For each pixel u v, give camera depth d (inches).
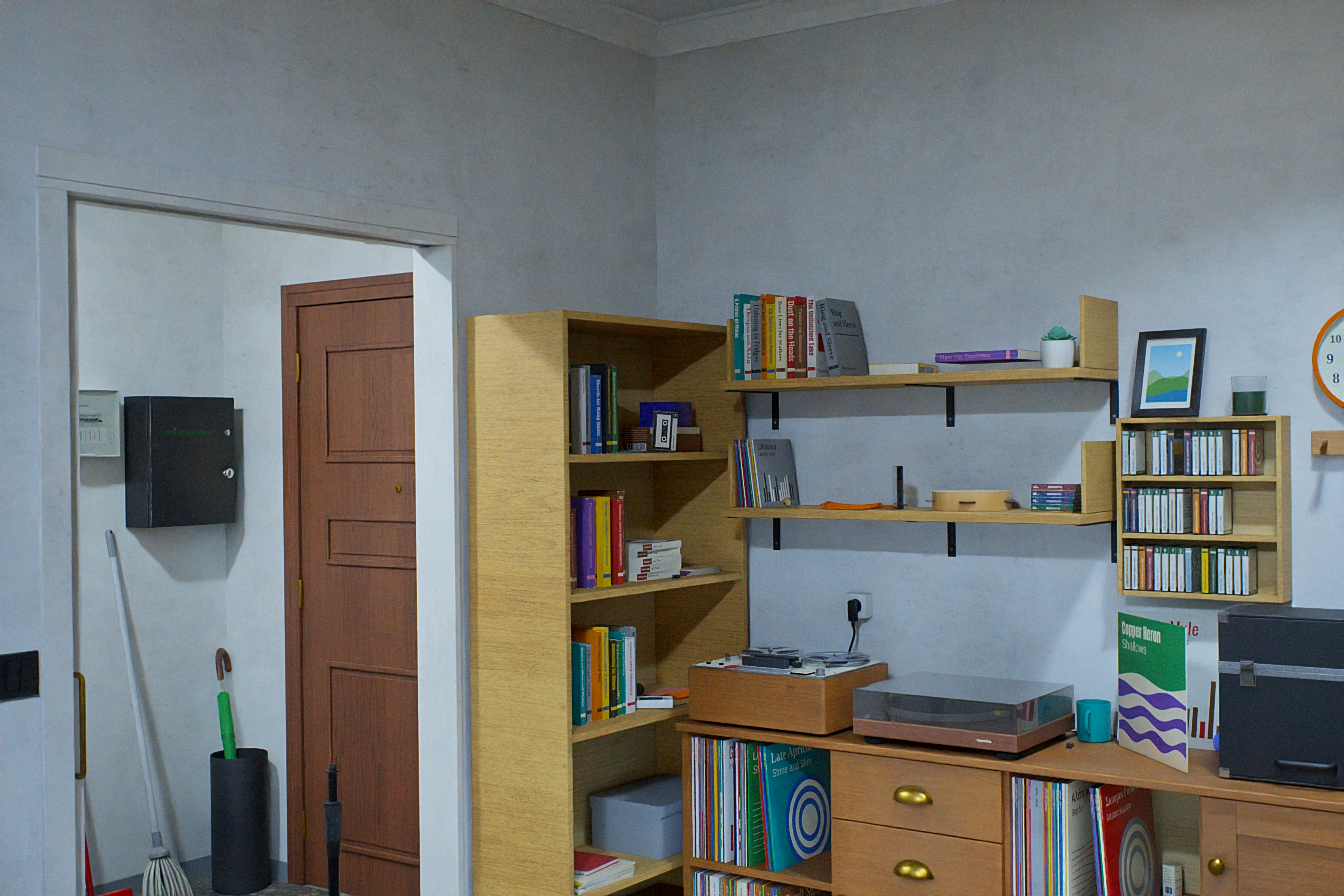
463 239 153.68
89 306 208.75
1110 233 148.25
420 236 148.39
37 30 116.24
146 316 216.02
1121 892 134.35
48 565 116.19
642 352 176.19
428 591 154.13
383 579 207.41
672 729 176.50
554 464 146.36
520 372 148.76
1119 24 147.53
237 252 224.59
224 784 213.14
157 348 217.45
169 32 125.77
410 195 147.77
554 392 146.27
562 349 145.64
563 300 166.24
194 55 127.74
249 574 223.73
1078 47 149.93
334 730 213.41
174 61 126.14
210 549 224.56
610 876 151.90
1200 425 143.17
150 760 216.09
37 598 115.95
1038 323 152.62
